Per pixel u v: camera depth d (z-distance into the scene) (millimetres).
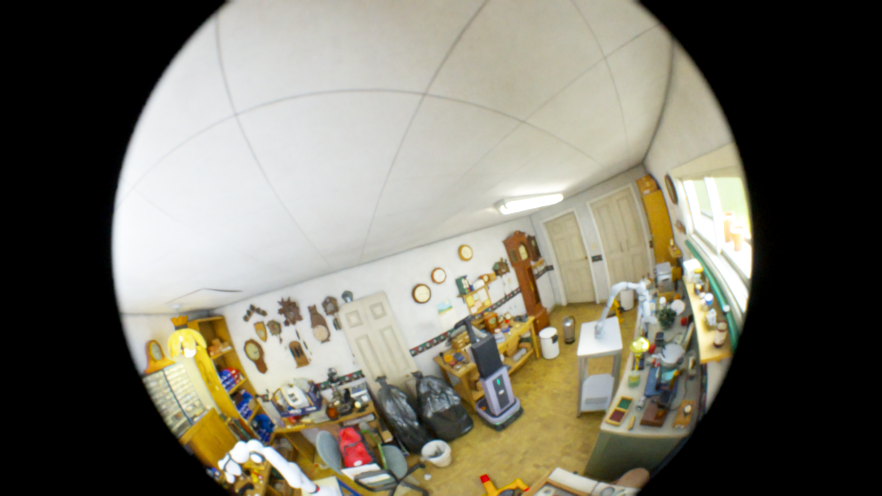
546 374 1786
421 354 2167
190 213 156
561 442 704
